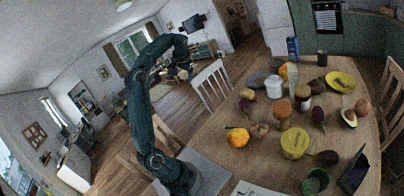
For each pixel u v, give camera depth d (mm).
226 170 401
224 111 702
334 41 1411
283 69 603
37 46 688
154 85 4764
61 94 2574
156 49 333
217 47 4172
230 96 793
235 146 437
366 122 214
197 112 2120
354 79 358
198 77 1016
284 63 708
